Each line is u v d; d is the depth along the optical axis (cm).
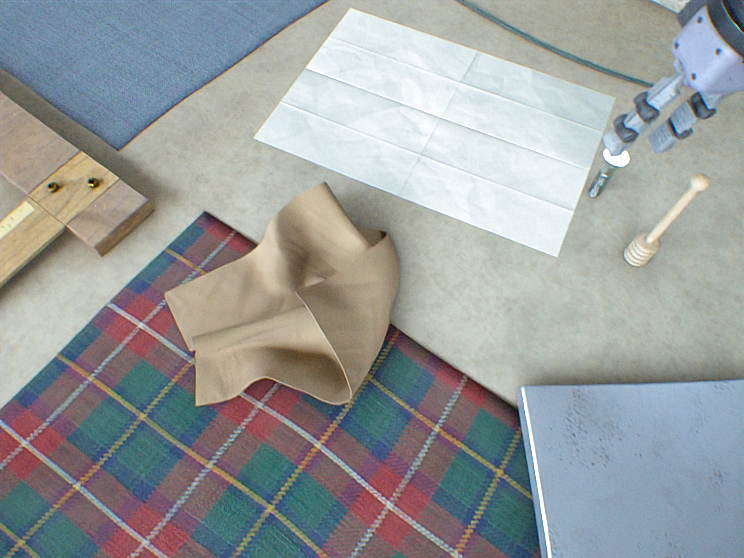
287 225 46.7
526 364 45.1
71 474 39.9
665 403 42.0
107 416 41.9
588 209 52.3
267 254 47.1
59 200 48.7
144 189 51.6
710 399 42.2
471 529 39.2
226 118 55.9
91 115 55.3
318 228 47.7
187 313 45.8
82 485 39.6
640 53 62.5
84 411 42.0
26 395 42.4
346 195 52.2
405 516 39.5
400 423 42.4
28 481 39.5
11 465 39.9
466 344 45.7
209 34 61.1
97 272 47.6
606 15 65.3
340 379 43.4
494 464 41.3
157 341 44.8
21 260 46.0
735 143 56.9
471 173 53.8
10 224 47.5
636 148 56.0
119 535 38.2
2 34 60.6
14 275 47.2
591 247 50.4
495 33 63.0
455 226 51.0
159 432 41.5
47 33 60.7
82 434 41.2
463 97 58.3
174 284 47.1
